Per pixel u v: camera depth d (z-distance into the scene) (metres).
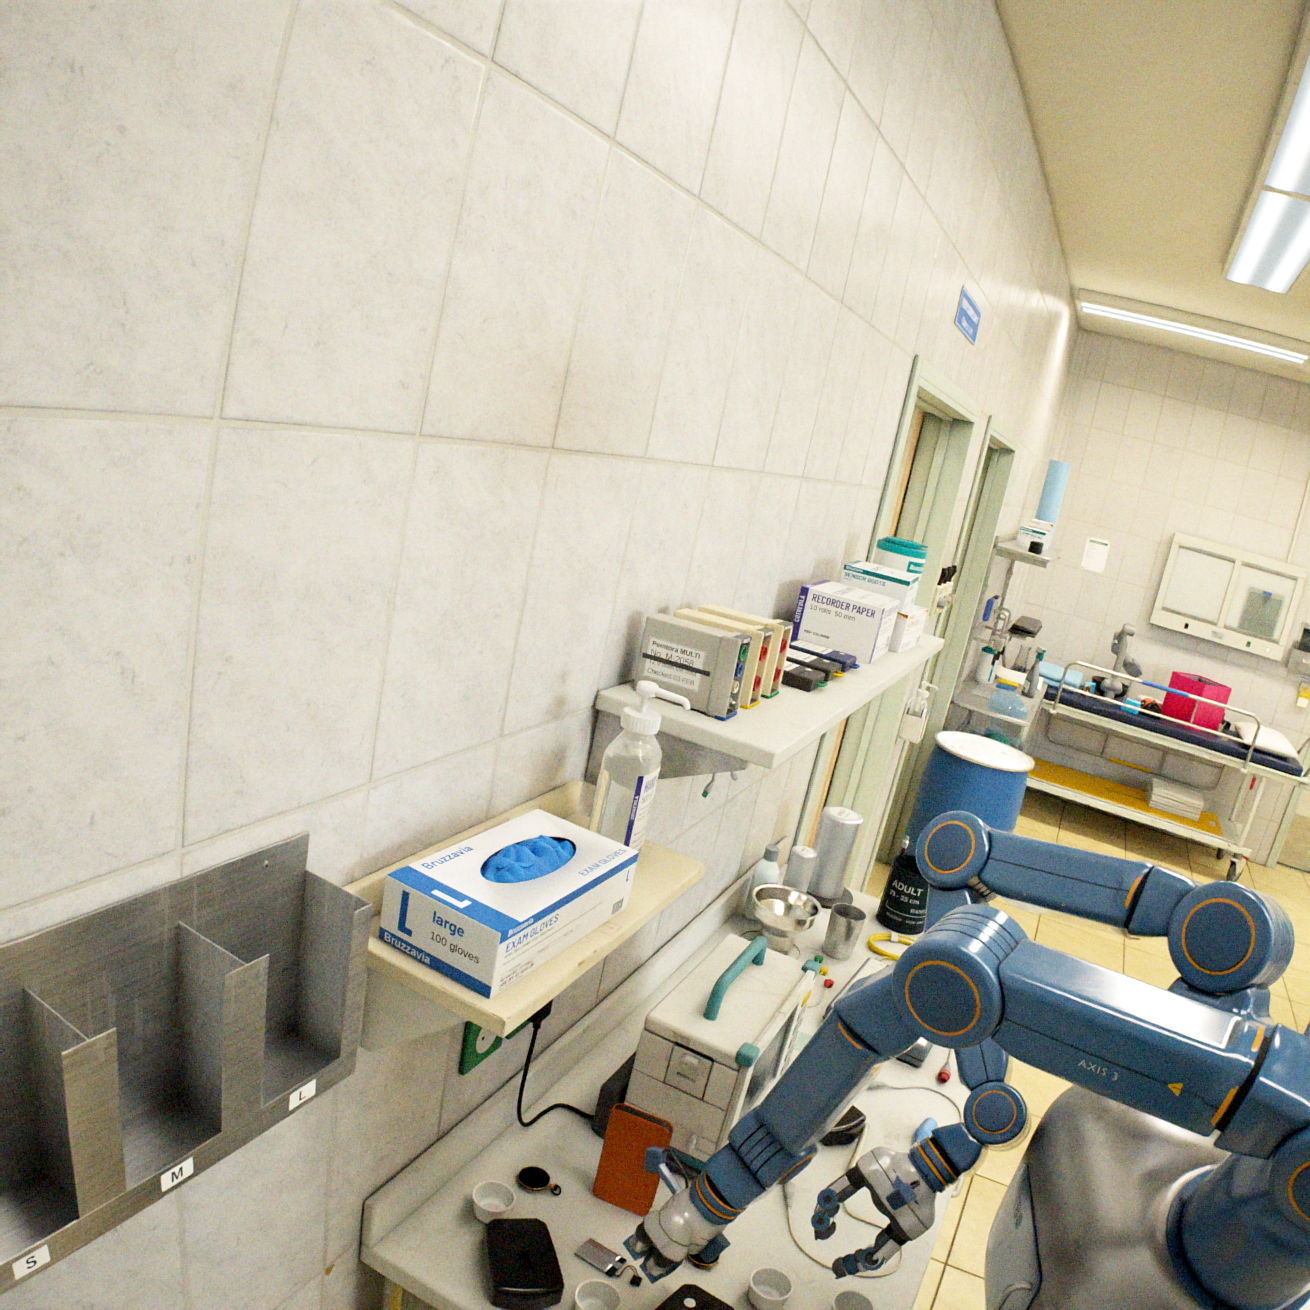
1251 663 5.806
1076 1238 0.750
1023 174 2.844
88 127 0.447
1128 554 6.055
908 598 1.888
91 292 0.487
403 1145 1.086
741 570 1.544
